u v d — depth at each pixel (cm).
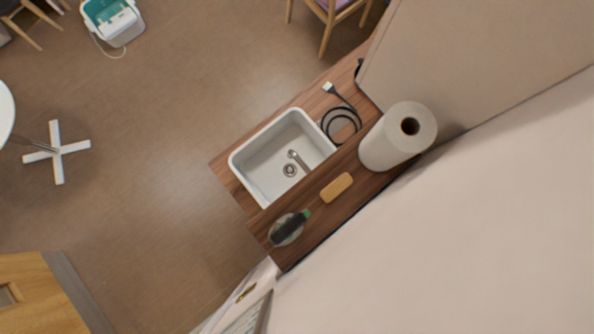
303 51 250.8
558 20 38.0
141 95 242.9
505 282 15.7
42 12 252.3
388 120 62.4
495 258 18.1
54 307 179.1
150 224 223.9
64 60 248.5
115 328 210.3
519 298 14.0
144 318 211.6
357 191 82.6
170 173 231.1
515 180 25.8
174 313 212.3
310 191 82.6
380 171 83.4
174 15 256.7
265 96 243.2
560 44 39.7
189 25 254.9
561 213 17.2
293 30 254.4
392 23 63.0
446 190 38.6
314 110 146.1
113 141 235.7
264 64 248.4
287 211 81.5
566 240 15.0
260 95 243.3
